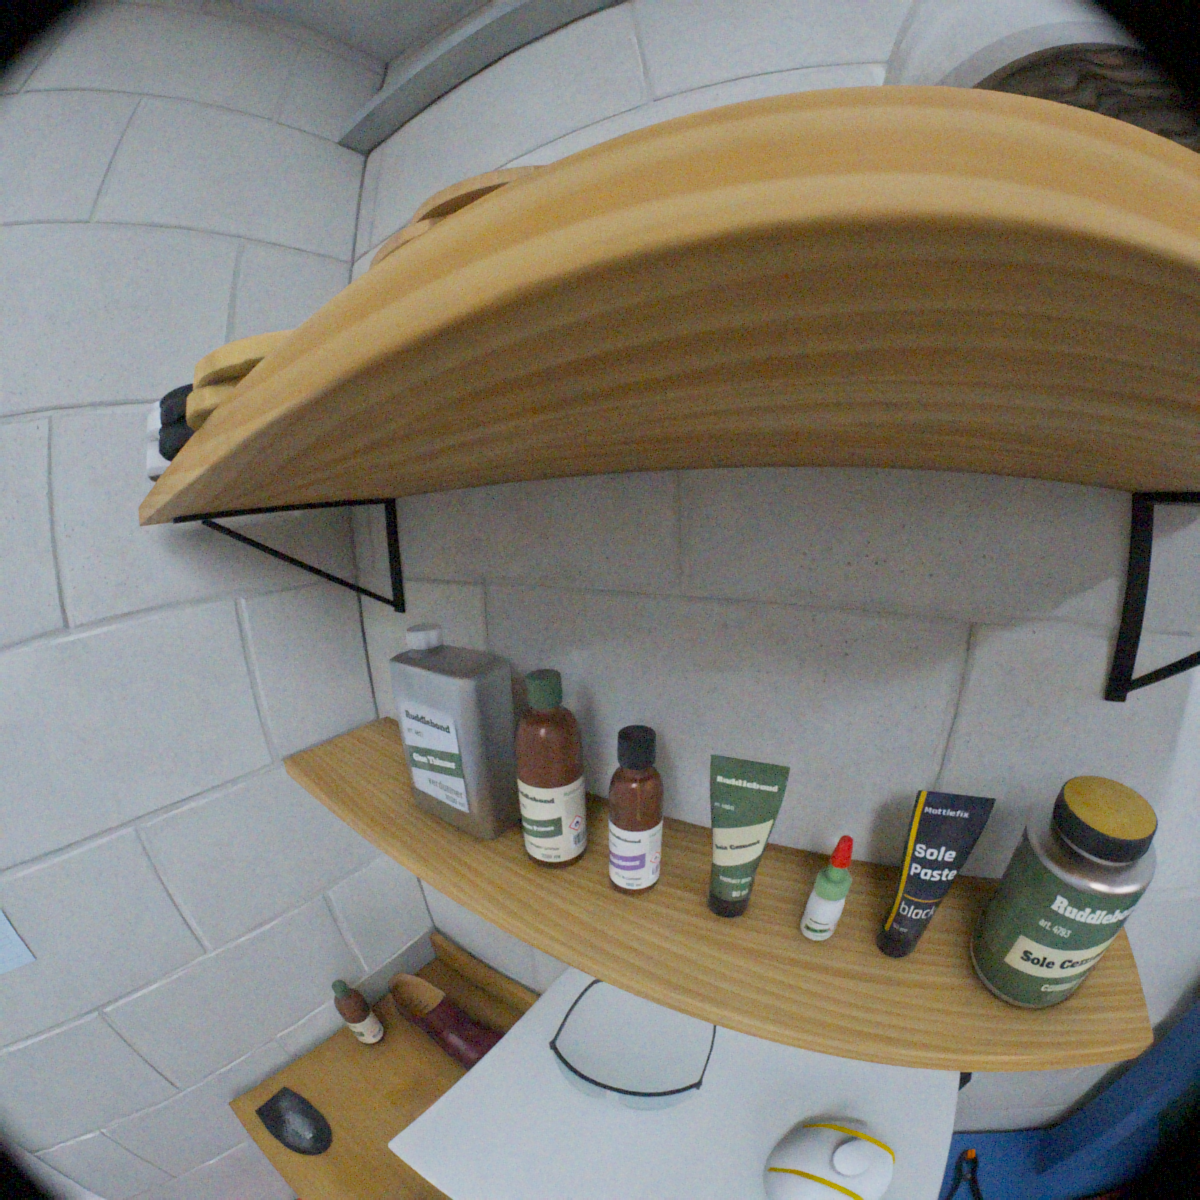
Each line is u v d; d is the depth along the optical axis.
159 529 0.383
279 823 0.527
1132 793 0.136
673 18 0.209
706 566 0.352
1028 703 0.230
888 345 0.061
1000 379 0.063
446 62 0.308
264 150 0.338
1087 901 0.115
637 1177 0.193
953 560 0.251
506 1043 0.347
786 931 0.263
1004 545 0.228
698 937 0.271
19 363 0.189
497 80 0.329
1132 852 0.105
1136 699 0.174
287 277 0.448
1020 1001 0.132
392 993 0.613
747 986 0.223
